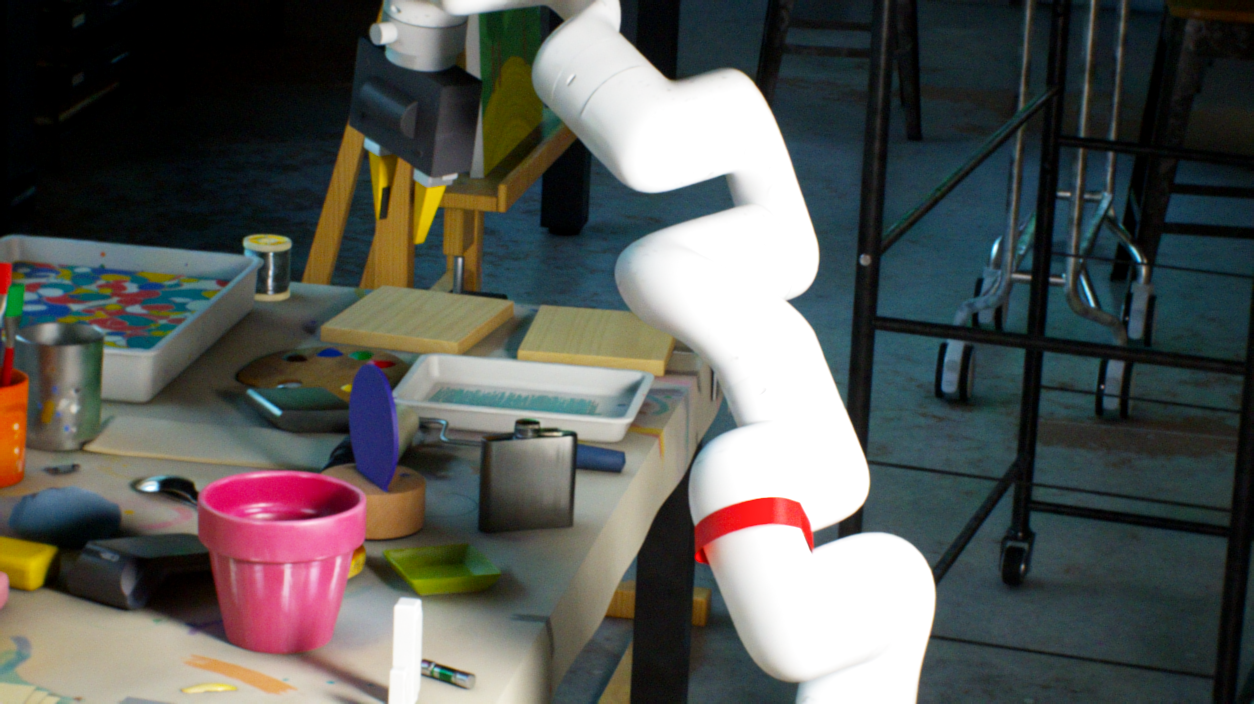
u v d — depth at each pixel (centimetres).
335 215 482.1
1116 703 516.4
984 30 1042.8
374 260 530.3
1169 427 654.7
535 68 296.7
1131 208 756.1
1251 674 467.8
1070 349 430.4
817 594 274.8
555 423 366.1
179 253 410.7
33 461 351.6
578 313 408.7
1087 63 636.2
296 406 364.3
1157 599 561.6
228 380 382.2
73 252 412.9
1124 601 560.0
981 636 541.5
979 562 575.2
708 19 1038.0
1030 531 564.0
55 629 306.3
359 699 294.0
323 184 811.4
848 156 866.6
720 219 292.1
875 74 428.9
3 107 723.7
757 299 283.9
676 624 417.2
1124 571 574.1
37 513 326.4
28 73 757.4
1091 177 857.2
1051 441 642.6
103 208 779.5
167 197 792.2
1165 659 535.2
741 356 283.7
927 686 519.8
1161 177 715.9
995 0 1084.5
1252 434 425.7
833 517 283.3
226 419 368.4
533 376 383.4
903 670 283.8
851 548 281.6
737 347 283.7
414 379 376.9
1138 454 637.3
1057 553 581.4
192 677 296.9
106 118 869.2
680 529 414.1
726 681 518.0
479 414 367.0
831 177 843.2
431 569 324.6
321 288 421.2
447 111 313.6
